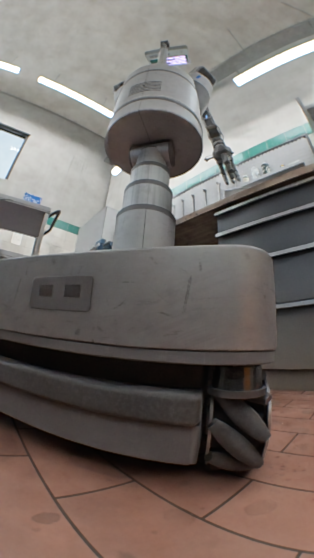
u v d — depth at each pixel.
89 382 0.245
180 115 0.594
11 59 2.143
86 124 3.924
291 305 0.782
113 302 0.262
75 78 2.839
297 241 0.837
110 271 0.274
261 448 0.206
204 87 0.772
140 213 0.571
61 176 3.567
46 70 2.566
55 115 3.566
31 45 1.997
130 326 0.249
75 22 1.771
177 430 0.211
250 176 1.807
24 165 3.112
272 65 1.267
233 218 1.113
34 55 2.207
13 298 0.302
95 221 3.128
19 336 0.284
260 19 1.569
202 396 0.232
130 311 0.254
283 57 1.154
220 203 1.131
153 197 0.599
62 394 0.242
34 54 2.188
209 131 1.266
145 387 0.250
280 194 0.930
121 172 3.967
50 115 3.490
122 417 0.223
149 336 0.241
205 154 2.357
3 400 0.268
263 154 1.734
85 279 0.278
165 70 0.659
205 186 2.205
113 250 0.282
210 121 1.259
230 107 2.200
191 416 0.206
